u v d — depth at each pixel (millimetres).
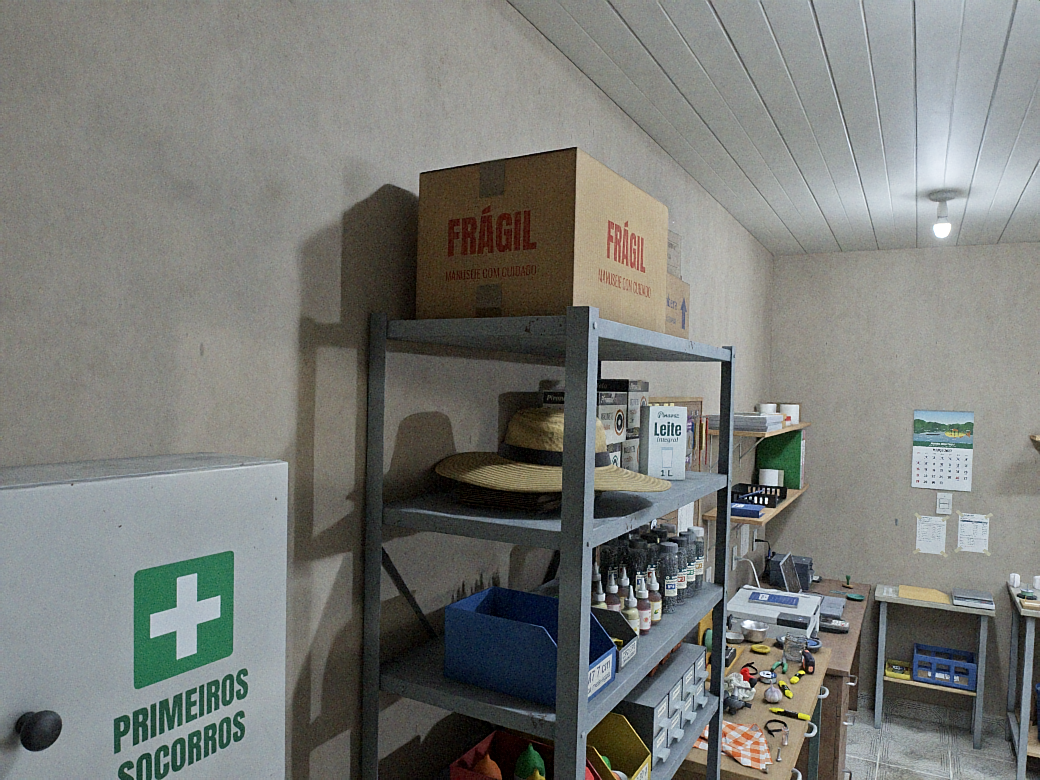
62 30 760
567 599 1021
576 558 1015
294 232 1064
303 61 1066
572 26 1679
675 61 1845
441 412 1406
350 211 1167
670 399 2599
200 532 763
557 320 1035
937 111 2098
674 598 1568
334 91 1125
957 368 3957
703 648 1762
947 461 3974
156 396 877
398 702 1312
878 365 4154
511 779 1321
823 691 2869
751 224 3633
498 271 1155
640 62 1857
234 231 970
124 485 687
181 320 904
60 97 762
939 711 3982
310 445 1105
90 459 806
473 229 1180
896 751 3652
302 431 1090
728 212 3398
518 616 1287
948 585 3973
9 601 597
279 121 1031
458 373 1454
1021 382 3808
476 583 1536
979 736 3665
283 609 868
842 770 3054
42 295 755
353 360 1184
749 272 3842
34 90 738
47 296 760
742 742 1988
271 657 853
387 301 1255
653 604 1472
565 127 1847
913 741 3760
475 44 1471
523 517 1136
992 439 3874
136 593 699
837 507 4260
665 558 1580
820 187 2936
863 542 4190
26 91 732
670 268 1699
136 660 700
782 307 4416
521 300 1132
